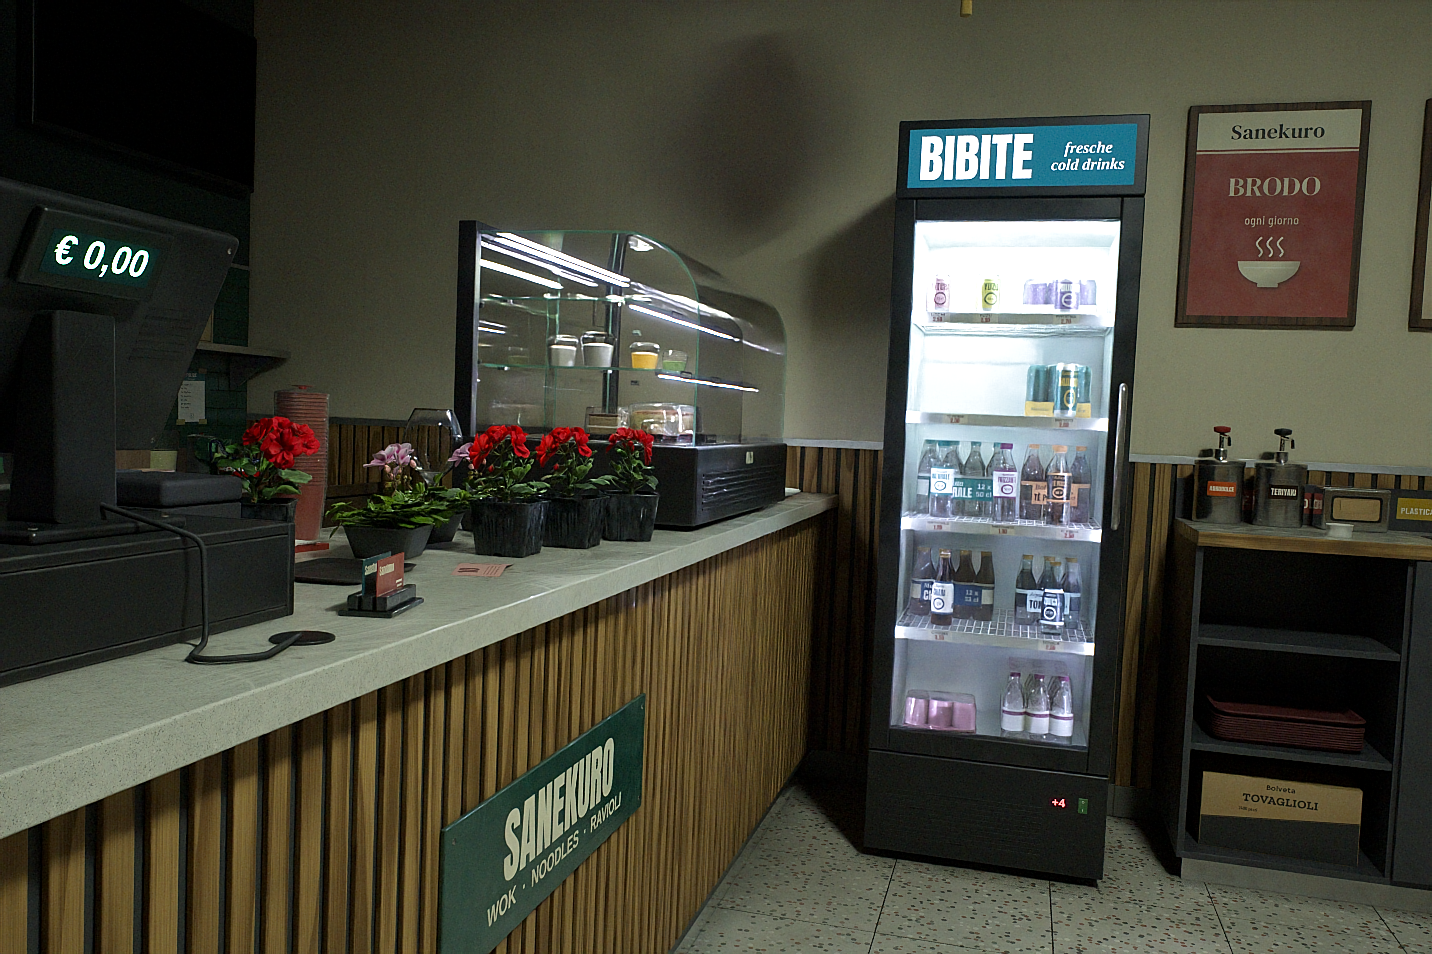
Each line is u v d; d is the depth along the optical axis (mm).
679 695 2187
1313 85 3253
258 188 4212
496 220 3958
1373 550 2798
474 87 3960
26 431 993
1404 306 3214
